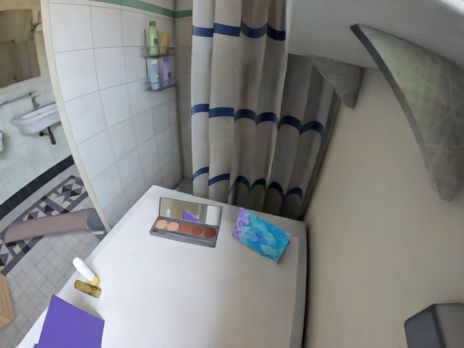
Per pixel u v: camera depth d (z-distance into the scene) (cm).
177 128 155.8
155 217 40.9
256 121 40.9
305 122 39.2
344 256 20.4
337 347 13.5
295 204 55.8
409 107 5.8
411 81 5.2
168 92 129.3
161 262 31.8
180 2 99.1
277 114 40.8
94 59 64.5
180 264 31.8
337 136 32.8
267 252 32.2
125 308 23.9
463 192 5.8
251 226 33.4
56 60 47.8
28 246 108.0
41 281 88.6
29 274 89.5
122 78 84.4
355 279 16.1
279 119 38.3
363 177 20.2
